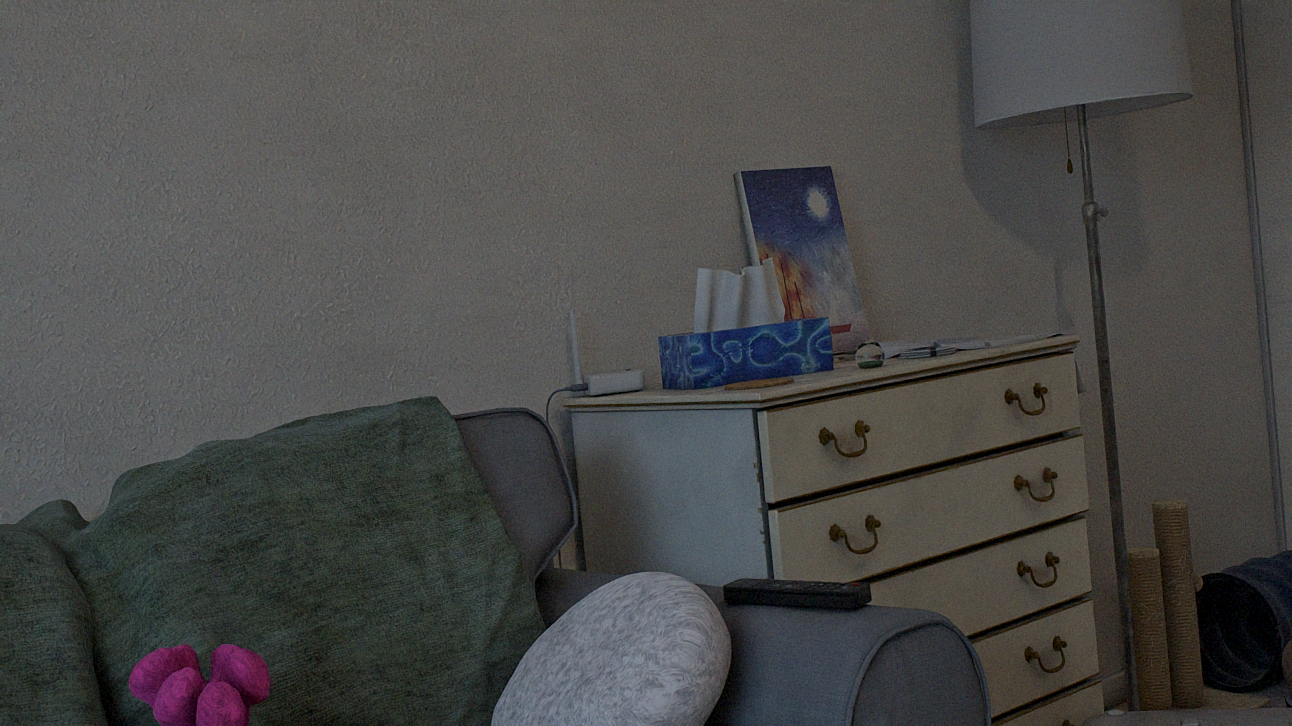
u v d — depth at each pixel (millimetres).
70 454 1936
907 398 2211
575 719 1593
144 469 1747
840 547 2109
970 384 2300
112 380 1973
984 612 2308
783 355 2282
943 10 3028
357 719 1670
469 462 1922
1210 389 3570
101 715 1592
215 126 2074
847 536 2119
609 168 2491
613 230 2491
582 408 2349
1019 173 3157
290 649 1668
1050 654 2403
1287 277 3660
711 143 2632
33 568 1588
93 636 1609
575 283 2439
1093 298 2891
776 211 2675
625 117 2516
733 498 2101
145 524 1666
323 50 2179
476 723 1772
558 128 2431
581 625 1716
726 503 2113
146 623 1625
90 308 1959
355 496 1811
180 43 2048
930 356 2335
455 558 1839
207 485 1734
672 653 1599
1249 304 3691
